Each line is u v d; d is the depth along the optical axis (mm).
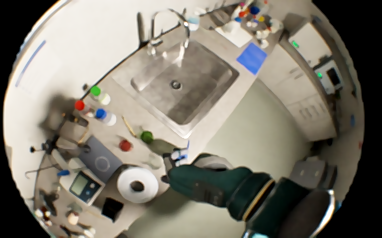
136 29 584
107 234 457
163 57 756
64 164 269
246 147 1663
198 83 902
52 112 465
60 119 558
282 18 1054
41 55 208
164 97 844
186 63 921
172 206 1375
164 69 883
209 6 856
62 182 424
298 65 1083
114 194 533
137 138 608
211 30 822
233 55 801
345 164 774
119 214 473
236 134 1674
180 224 1332
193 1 664
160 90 849
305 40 809
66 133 543
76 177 453
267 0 930
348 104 852
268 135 1758
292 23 992
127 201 536
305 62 1042
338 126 1042
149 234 1233
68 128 551
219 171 161
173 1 554
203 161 1316
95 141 551
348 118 961
